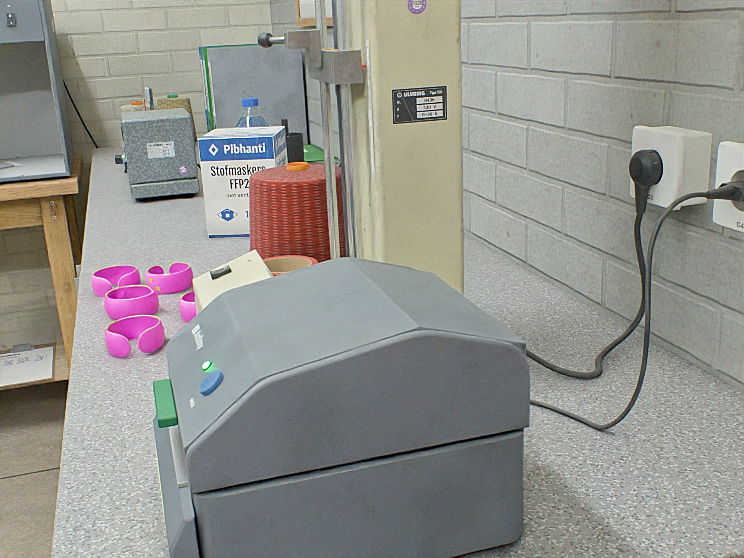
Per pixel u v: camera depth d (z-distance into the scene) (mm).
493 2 1299
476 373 566
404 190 873
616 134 1024
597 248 1101
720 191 751
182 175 1918
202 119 3074
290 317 615
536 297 1166
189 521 533
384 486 570
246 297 675
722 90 835
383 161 858
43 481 2481
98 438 824
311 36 863
